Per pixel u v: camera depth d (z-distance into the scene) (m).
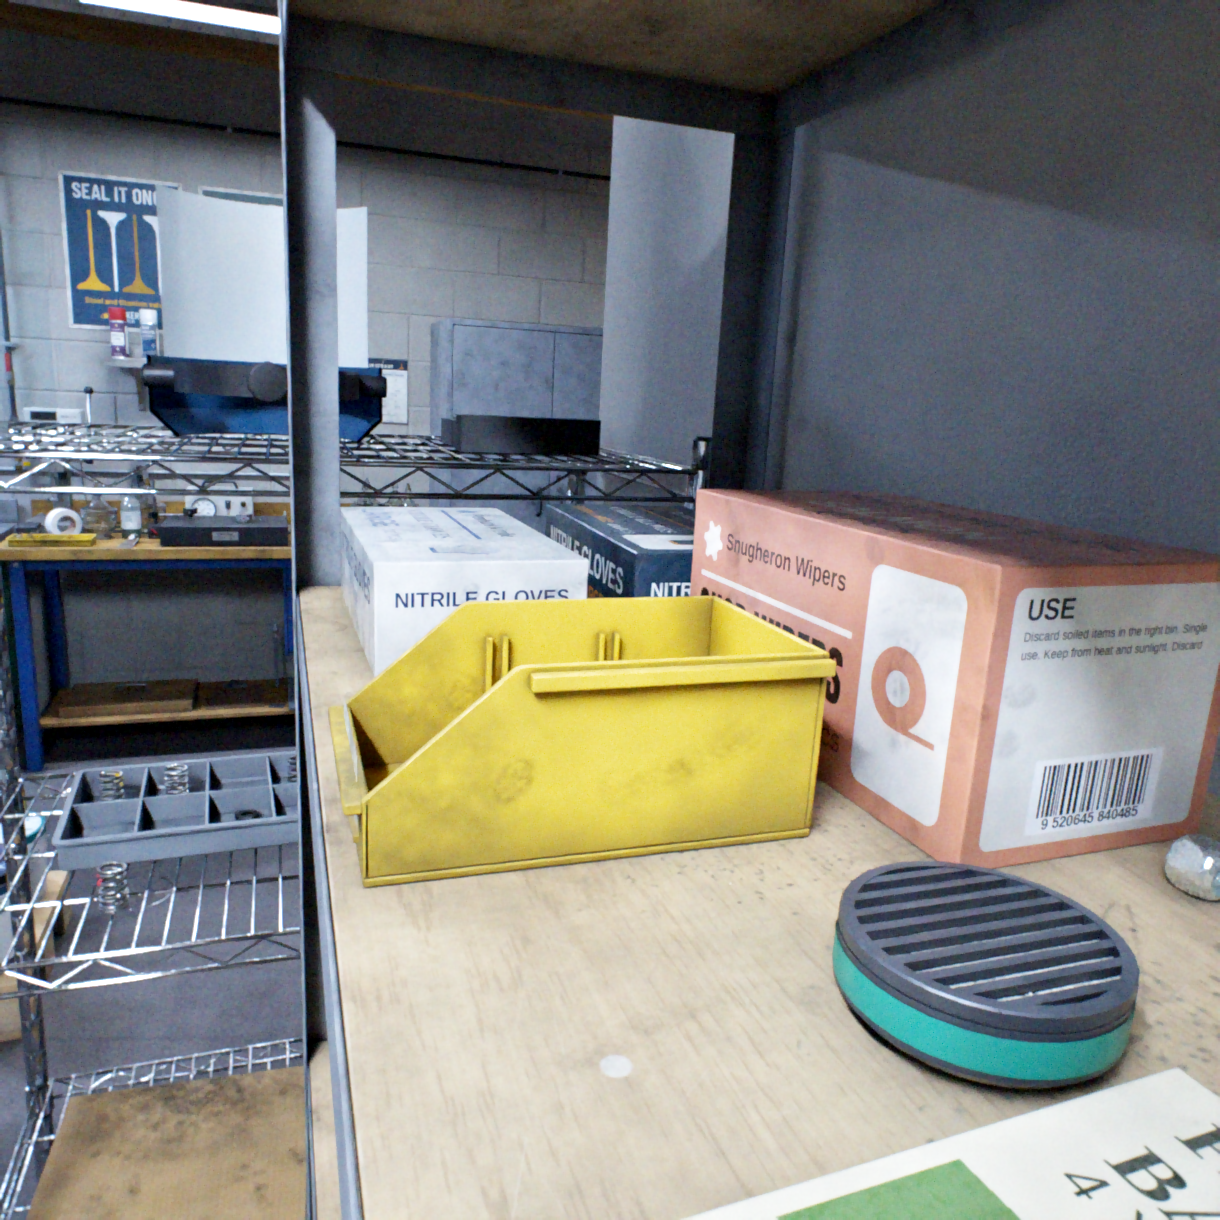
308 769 0.480
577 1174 0.206
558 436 1.008
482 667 0.413
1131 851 0.374
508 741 0.320
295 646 0.745
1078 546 0.379
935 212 0.648
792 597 0.443
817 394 0.795
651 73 0.759
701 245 1.003
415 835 0.317
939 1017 0.229
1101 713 0.354
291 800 1.130
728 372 0.847
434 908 0.307
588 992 0.268
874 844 0.368
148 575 4.196
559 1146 0.213
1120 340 0.508
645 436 1.170
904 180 0.679
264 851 3.142
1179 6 0.471
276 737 4.134
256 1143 1.184
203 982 2.452
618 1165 0.209
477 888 0.320
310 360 0.734
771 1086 0.235
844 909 0.263
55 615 4.014
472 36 0.699
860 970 0.247
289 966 2.537
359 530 0.626
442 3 0.641
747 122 0.798
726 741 0.348
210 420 1.047
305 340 0.729
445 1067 0.236
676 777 0.345
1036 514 0.568
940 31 0.602
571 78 0.746
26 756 3.623
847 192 0.746
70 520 3.668
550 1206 0.197
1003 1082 0.226
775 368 0.861
